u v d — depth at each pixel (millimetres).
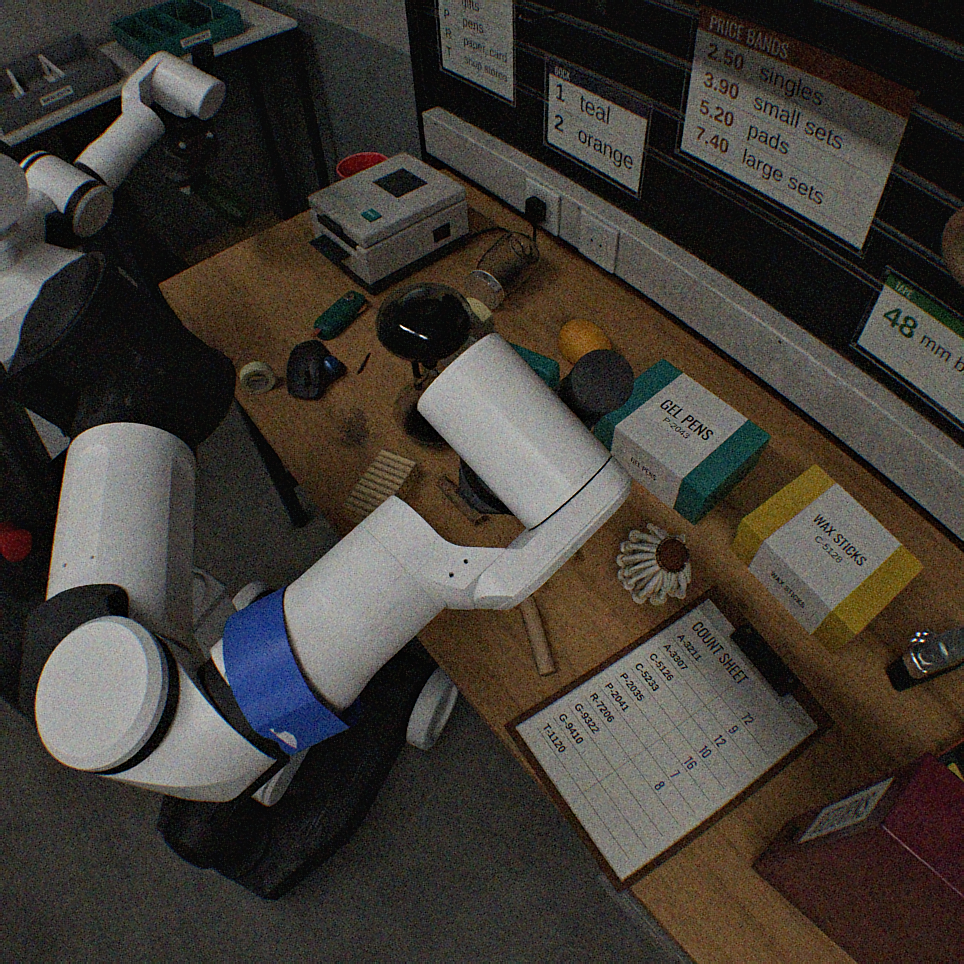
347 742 1490
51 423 538
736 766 741
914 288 738
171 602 387
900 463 858
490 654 847
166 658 318
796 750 746
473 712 1688
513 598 365
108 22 1644
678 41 814
